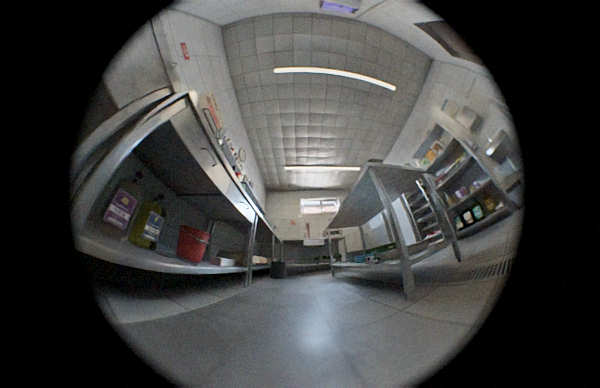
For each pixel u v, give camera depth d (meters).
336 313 0.360
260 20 0.531
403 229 1.703
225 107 1.387
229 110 1.516
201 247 0.579
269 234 2.188
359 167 3.319
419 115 1.408
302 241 2.895
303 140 2.600
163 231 0.578
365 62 1.056
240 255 1.155
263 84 1.504
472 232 0.528
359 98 1.665
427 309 0.136
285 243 3.171
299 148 2.799
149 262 0.159
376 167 0.682
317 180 3.887
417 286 0.335
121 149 0.090
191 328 0.131
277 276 1.485
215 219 1.161
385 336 0.127
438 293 0.172
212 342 0.115
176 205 0.753
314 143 2.670
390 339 0.107
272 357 0.115
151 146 0.303
